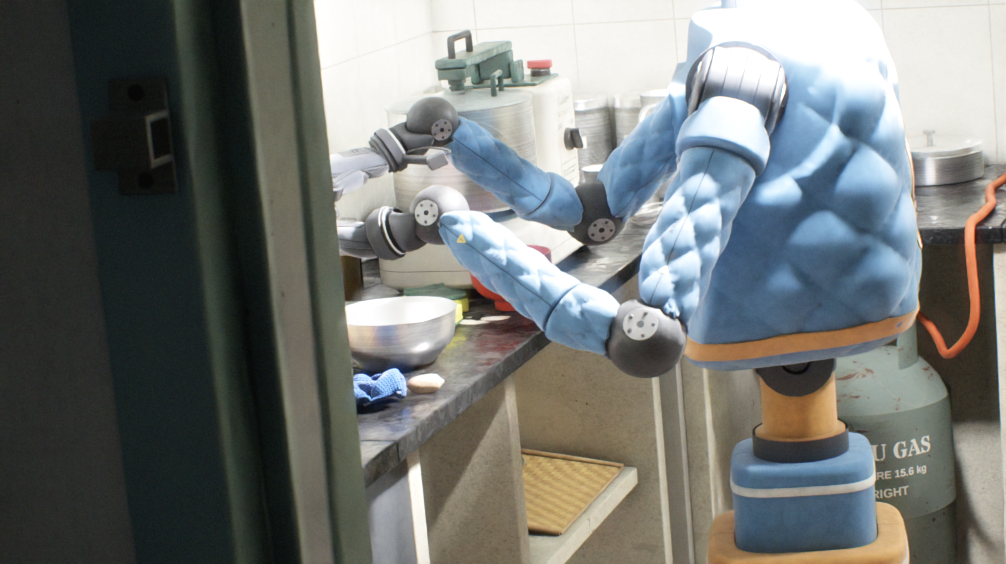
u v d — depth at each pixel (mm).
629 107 4438
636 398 4004
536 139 3785
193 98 944
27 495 1006
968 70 4352
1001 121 4354
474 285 3459
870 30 2892
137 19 933
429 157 3172
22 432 999
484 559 3345
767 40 2849
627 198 3350
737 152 2743
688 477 4080
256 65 973
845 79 2846
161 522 981
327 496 1034
